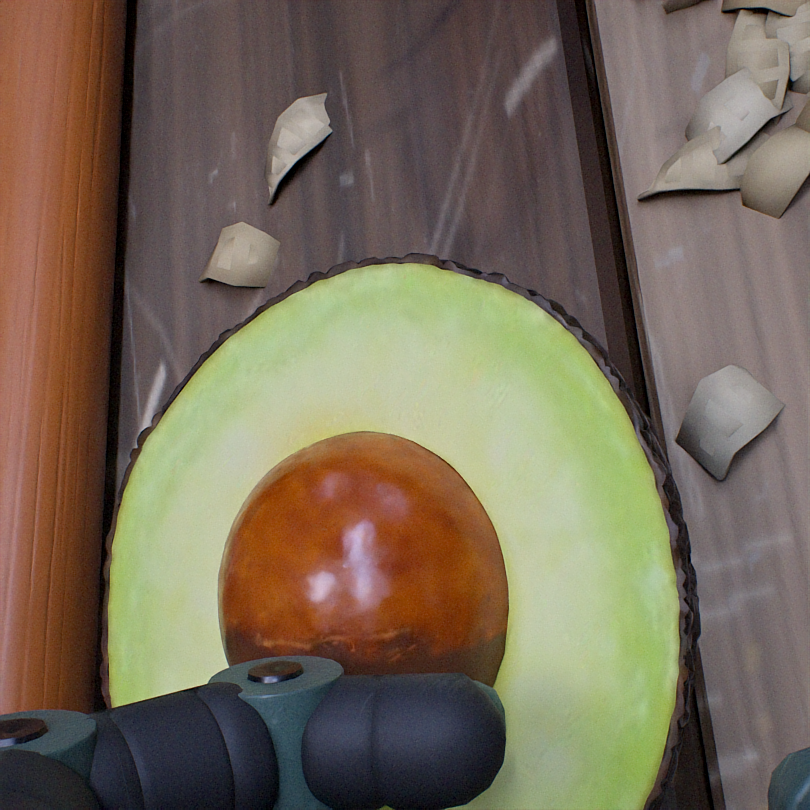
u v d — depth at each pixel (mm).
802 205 191
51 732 120
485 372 157
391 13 236
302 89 241
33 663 209
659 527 148
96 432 228
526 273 209
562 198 209
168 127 254
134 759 121
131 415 239
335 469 153
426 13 232
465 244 216
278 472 157
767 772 172
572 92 214
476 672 152
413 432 160
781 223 191
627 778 149
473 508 154
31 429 220
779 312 188
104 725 122
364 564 147
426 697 128
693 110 203
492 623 152
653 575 148
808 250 188
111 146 246
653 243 200
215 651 169
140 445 174
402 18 235
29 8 245
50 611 213
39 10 245
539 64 218
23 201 233
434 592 148
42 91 240
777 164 190
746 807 172
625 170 206
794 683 173
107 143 245
